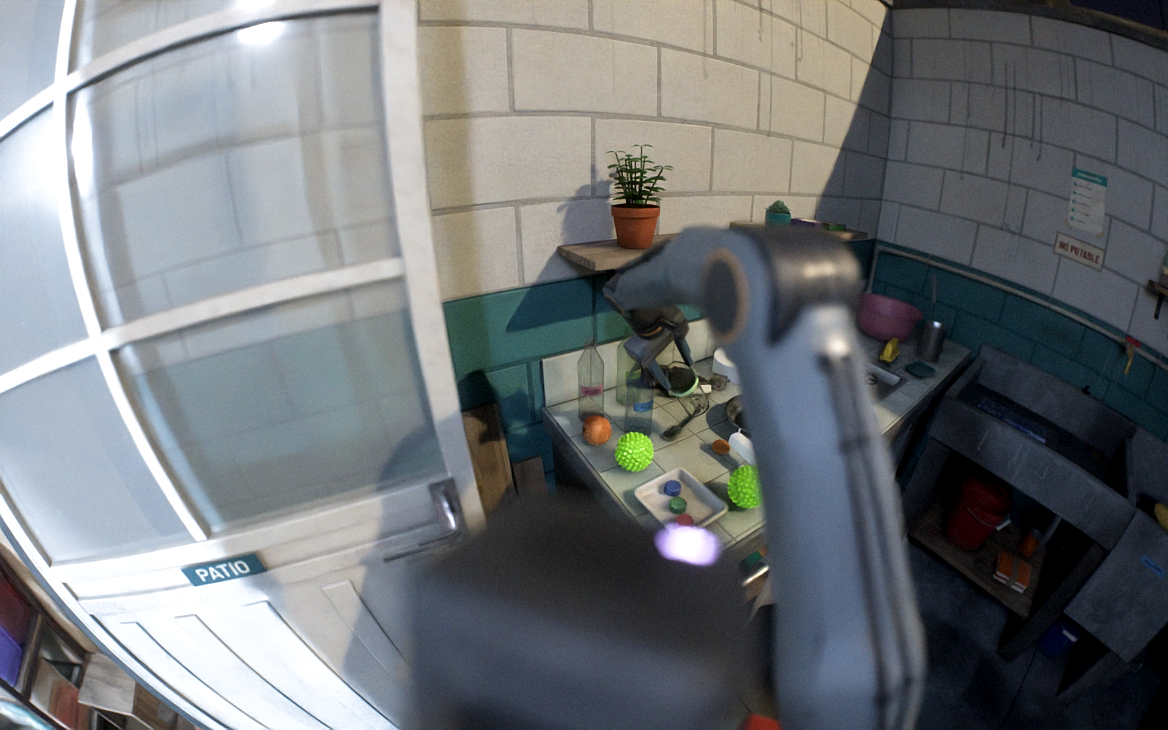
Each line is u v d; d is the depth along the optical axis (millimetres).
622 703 67
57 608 460
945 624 1070
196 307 347
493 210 880
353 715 723
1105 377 808
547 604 83
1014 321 1189
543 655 73
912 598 211
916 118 1366
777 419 247
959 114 1178
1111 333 755
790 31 1052
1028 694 619
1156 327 551
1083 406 891
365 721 753
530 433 1165
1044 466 770
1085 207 787
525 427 1150
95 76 178
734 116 1081
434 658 83
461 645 80
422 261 465
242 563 462
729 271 275
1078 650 582
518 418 1126
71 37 127
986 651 888
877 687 163
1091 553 575
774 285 247
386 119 384
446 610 82
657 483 849
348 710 707
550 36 774
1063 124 766
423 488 582
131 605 359
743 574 120
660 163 1030
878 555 198
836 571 204
